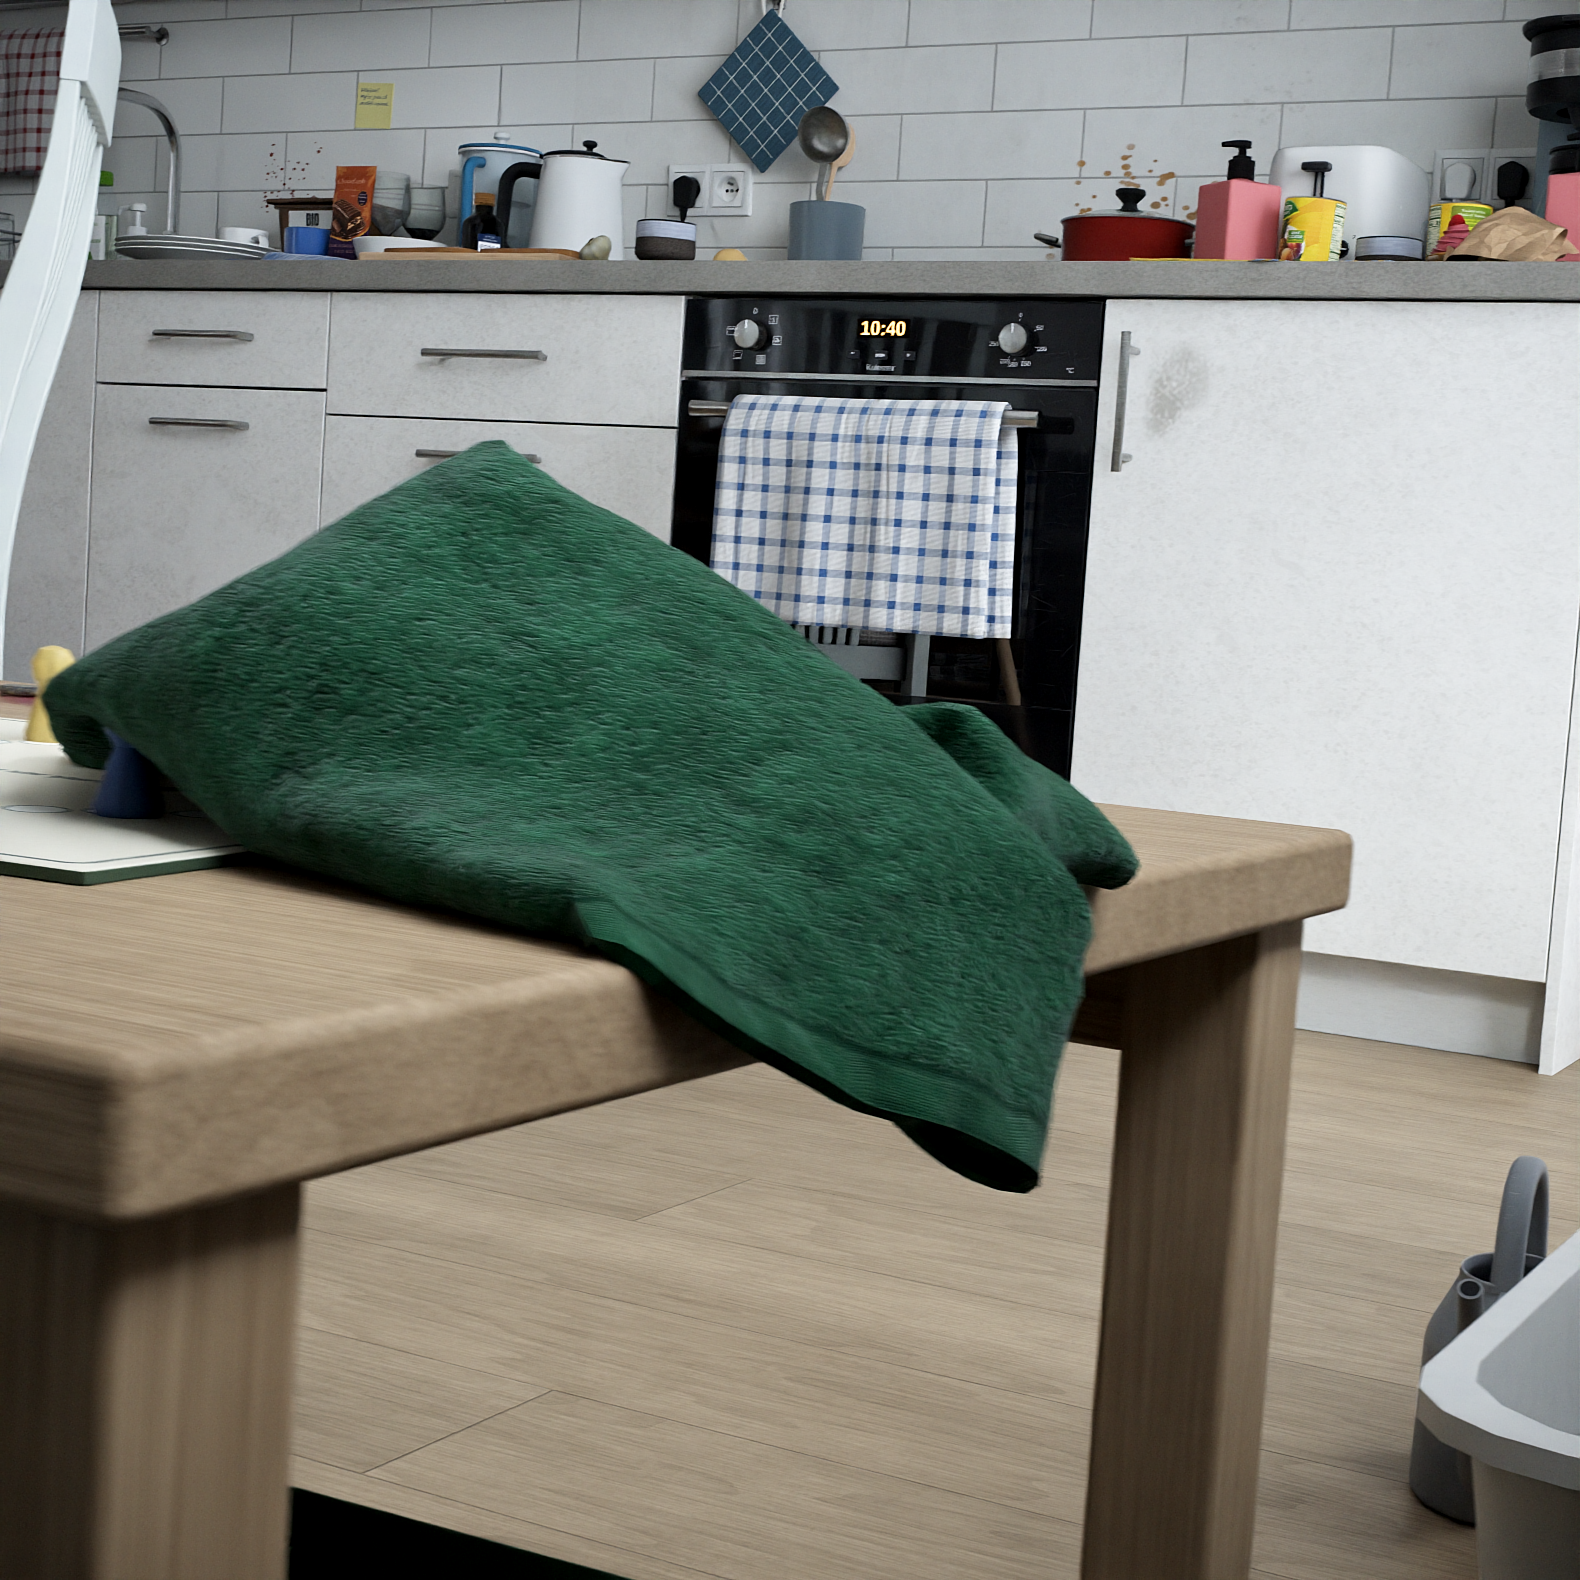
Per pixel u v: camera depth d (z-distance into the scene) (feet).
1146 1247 2.430
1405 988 10.075
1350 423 9.883
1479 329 9.630
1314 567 9.977
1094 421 10.401
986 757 1.744
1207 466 10.169
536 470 1.787
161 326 12.765
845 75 13.035
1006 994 1.576
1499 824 9.674
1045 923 1.620
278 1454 1.225
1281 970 2.422
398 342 12.063
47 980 1.223
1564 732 9.544
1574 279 9.391
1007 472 10.524
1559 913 9.581
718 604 1.713
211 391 12.627
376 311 12.117
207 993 1.217
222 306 12.570
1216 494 10.156
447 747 1.610
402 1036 1.222
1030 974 1.597
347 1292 5.870
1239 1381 2.436
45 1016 1.135
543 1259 6.247
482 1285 5.995
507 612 1.678
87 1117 1.073
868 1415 5.255
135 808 1.818
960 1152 1.572
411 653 1.649
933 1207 7.011
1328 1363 5.820
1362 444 9.864
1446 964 9.795
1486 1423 2.638
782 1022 1.450
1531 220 9.732
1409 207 11.014
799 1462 4.954
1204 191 10.831
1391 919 9.890
